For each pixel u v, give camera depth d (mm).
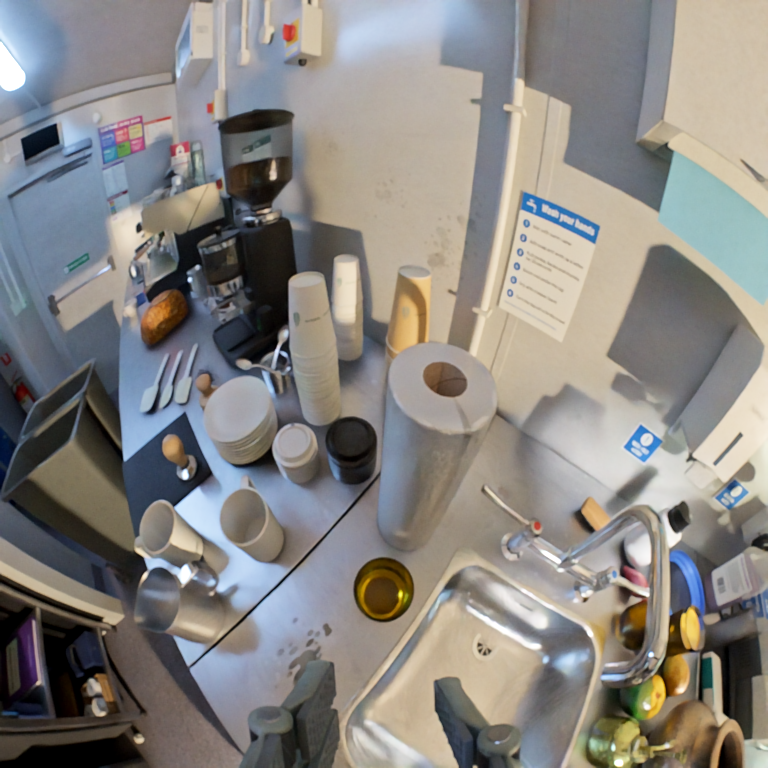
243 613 257
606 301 308
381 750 171
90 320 1244
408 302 437
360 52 339
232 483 409
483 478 450
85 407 555
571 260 326
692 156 83
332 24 316
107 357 1502
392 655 241
